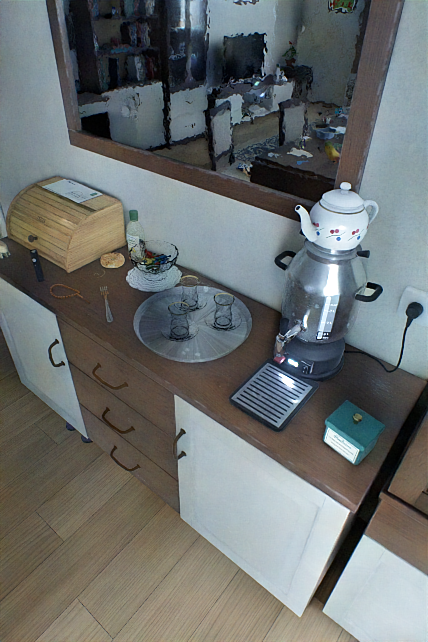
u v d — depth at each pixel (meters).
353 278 0.969
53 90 1.609
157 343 1.247
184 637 1.403
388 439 1.007
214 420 1.074
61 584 1.517
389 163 0.975
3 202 2.340
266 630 1.423
